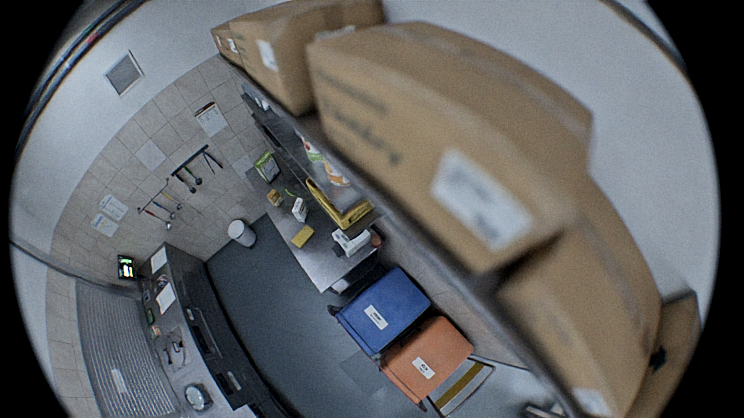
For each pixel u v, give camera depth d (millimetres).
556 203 119
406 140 228
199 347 1272
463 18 272
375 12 351
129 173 1024
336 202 879
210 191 1870
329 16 309
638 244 184
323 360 1964
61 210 475
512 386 1622
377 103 222
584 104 198
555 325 173
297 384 1824
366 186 379
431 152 209
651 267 152
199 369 1151
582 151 131
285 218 1772
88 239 838
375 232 1610
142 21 393
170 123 1110
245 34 373
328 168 831
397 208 357
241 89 1388
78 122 398
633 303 130
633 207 181
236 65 738
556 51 181
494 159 150
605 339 124
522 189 142
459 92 160
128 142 883
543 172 118
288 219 1766
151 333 1189
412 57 196
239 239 2328
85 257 789
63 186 448
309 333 2104
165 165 1293
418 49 211
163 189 1405
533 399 1461
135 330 1052
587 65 148
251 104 1298
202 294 1891
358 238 1518
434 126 181
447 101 152
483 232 217
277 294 2306
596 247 183
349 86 237
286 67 358
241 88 1381
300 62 368
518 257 307
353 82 226
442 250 321
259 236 2650
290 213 1792
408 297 1544
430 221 300
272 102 532
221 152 1681
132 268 1317
